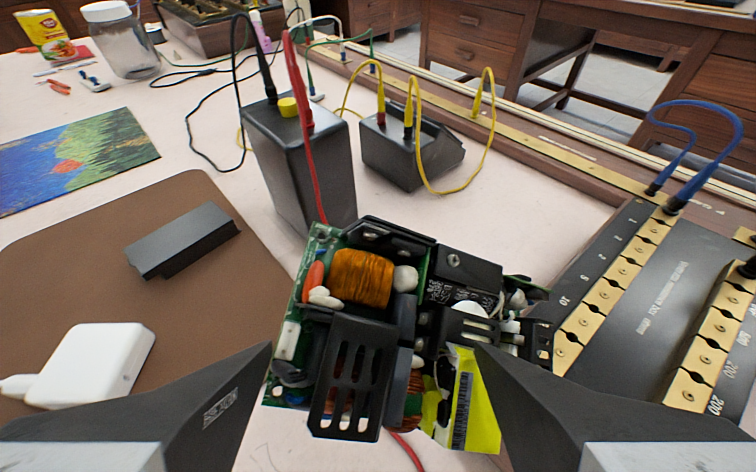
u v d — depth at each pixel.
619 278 0.235
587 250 0.269
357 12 2.803
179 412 0.068
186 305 0.322
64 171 0.490
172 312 0.317
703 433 0.063
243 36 0.835
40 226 0.413
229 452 0.085
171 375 0.275
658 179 0.368
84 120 0.602
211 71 0.746
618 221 0.290
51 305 0.327
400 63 0.690
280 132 0.276
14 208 0.434
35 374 0.279
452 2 1.571
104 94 0.688
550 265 0.346
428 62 1.908
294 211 0.341
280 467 0.232
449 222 0.394
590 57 2.799
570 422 0.065
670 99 1.132
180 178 0.467
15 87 0.730
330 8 2.975
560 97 2.049
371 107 0.608
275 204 0.398
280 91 0.670
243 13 0.258
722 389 0.193
